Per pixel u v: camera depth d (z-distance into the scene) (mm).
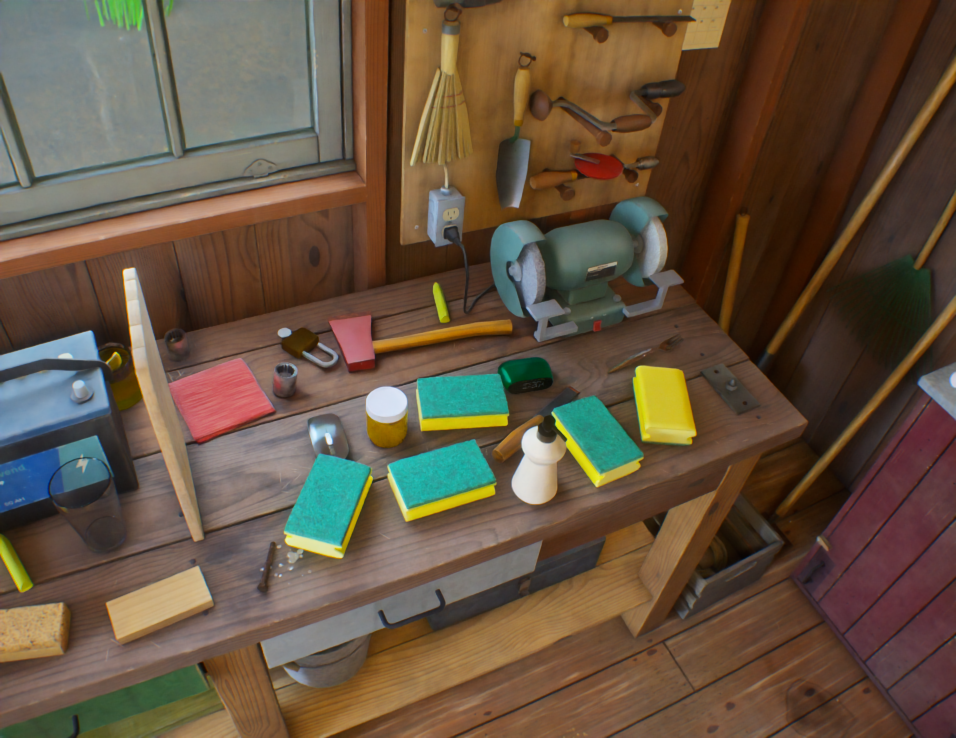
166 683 1055
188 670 1055
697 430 1347
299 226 1494
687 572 1788
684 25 1425
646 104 1466
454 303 1548
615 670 1924
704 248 2027
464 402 1294
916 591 1729
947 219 1818
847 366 2293
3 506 1049
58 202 1213
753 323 2537
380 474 1228
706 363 1476
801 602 2098
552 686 1883
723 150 1858
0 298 1301
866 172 2045
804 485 2088
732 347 1516
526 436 1145
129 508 1139
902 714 1850
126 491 1156
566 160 1540
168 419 969
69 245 1204
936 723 1751
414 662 1686
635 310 1497
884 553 1800
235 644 1023
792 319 2137
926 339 1779
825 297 2309
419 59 1244
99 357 1158
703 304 2152
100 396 1034
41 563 1055
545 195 1582
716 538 2208
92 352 1095
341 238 1559
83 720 1030
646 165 1543
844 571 1951
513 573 1294
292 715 1573
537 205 1592
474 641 1734
